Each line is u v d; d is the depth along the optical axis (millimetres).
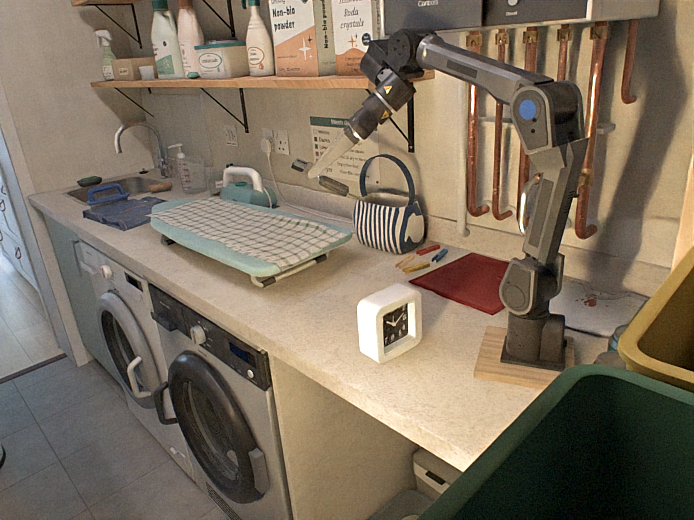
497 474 157
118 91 2459
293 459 1226
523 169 1079
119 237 1644
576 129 715
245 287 1226
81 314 2405
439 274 1205
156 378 1711
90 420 2215
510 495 167
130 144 2557
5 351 2813
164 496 1801
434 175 1363
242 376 1217
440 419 754
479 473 154
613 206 1050
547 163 701
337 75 1274
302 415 1213
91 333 2374
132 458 1985
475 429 729
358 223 1387
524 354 833
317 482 1311
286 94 1707
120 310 1715
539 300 790
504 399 784
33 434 2155
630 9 797
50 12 2192
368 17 1158
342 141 922
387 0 949
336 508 1395
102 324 1929
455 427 736
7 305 3366
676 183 953
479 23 832
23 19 2131
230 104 1973
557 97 676
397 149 1429
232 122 2003
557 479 198
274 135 1806
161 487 1840
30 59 2181
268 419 1186
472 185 1188
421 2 898
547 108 666
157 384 1722
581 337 925
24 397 2404
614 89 980
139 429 2139
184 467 1856
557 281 812
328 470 1331
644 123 961
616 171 1025
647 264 1024
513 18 819
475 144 1153
